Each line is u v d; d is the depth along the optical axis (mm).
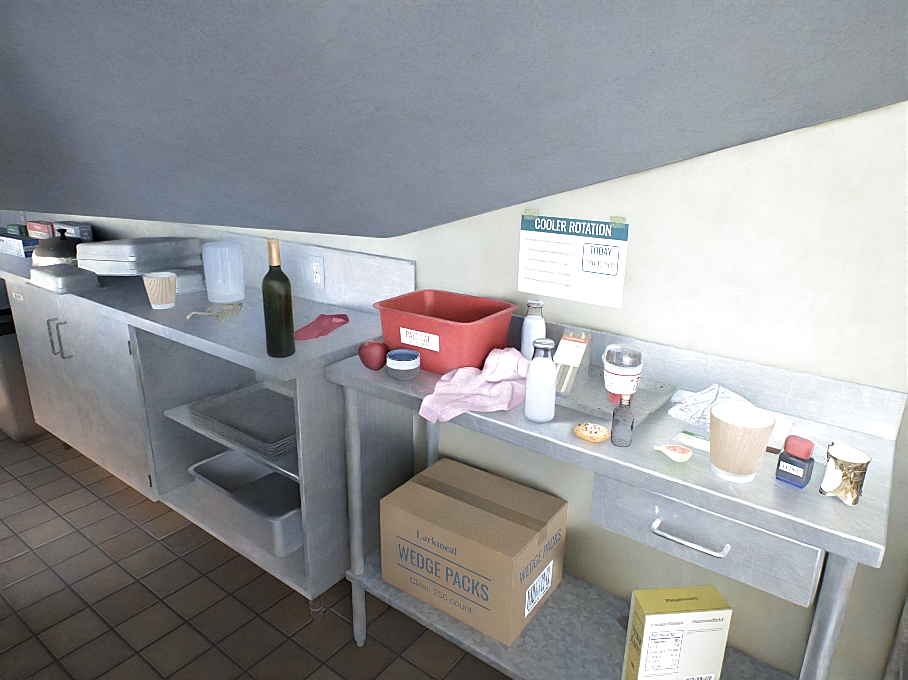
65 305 2335
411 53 974
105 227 3045
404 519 1596
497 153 1291
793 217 1236
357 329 1863
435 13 883
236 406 2151
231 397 2208
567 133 1201
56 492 2588
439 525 1529
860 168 1151
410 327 1504
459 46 953
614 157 1291
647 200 1406
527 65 994
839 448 1007
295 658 1772
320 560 1788
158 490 2265
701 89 1042
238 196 1565
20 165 1430
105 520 2402
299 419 1614
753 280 1309
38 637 1833
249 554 1956
